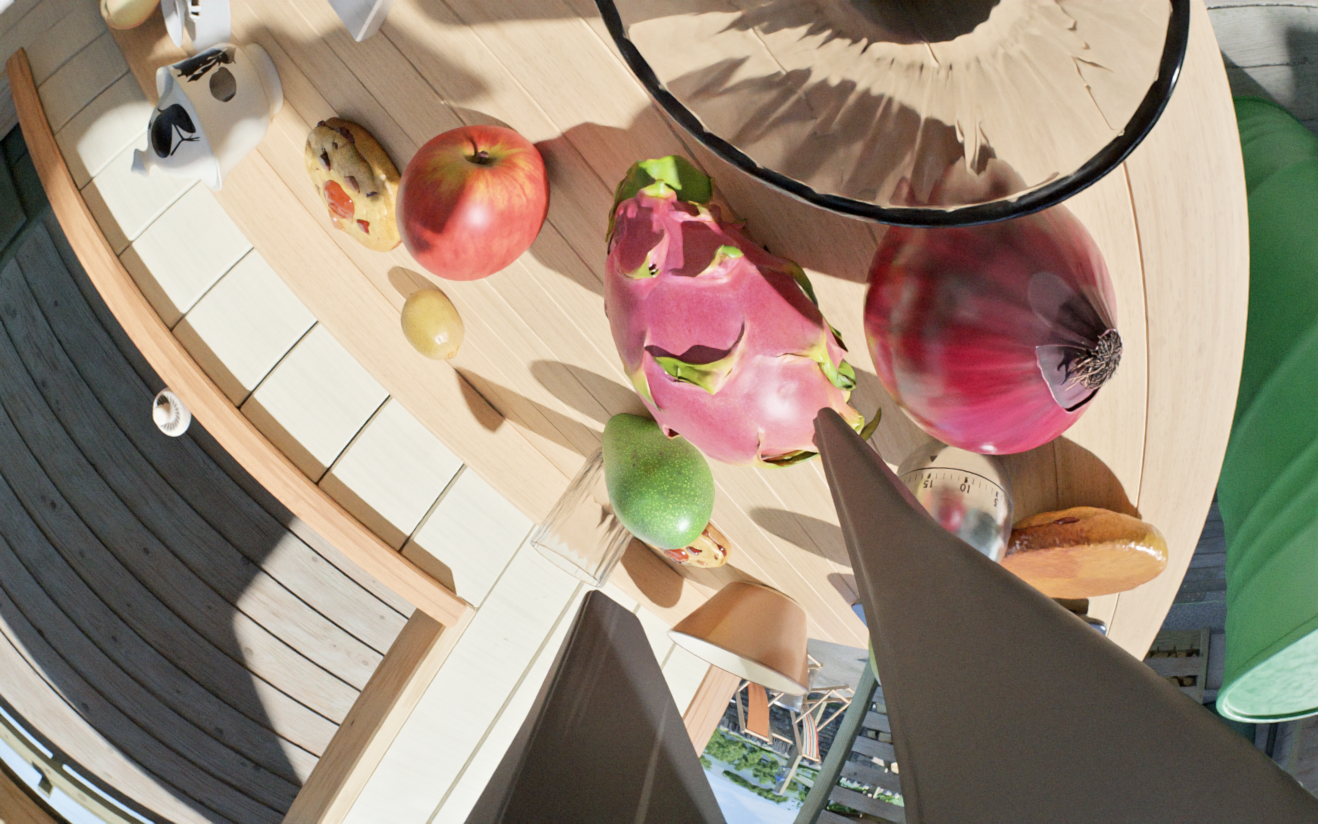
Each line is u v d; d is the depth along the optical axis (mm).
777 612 456
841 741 1883
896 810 1743
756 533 393
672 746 75
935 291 94
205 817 533
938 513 169
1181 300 96
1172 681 1186
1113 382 134
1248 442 279
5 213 139
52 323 486
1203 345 97
